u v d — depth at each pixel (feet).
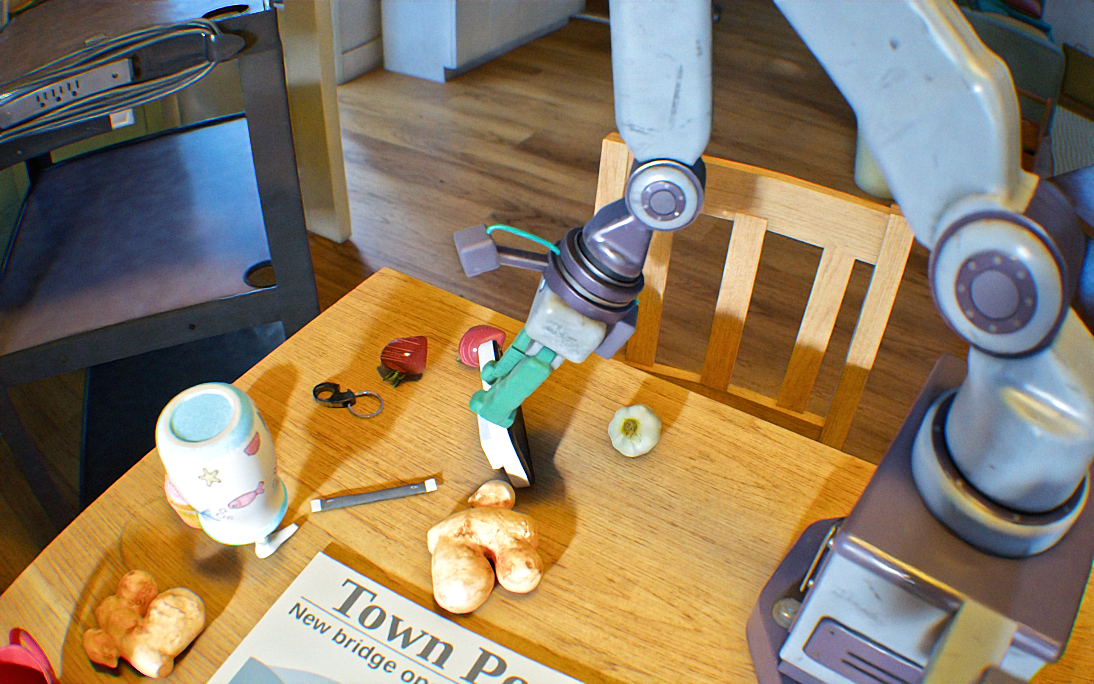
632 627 1.908
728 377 3.545
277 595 1.912
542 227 7.936
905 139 1.145
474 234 1.701
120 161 4.381
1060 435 1.099
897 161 1.176
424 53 10.757
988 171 1.072
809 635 1.486
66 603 1.757
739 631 1.899
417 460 2.319
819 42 1.177
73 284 3.358
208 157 4.378
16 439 3.109
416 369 2.533
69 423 5.484
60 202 3.998
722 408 2.541
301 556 2.019
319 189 7.248
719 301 3.384
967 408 1.271
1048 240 1.031
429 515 2.162
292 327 3.456
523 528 2.017
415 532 2.113
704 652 1.851
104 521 2.019
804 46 13.150
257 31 2.610
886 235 2.894
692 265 7.522
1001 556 1.238
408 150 9.190
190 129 4.707
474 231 1.708
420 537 2.101
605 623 1.916
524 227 7.924
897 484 1.383
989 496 1.239
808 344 3.307
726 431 2.461
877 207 2.902
